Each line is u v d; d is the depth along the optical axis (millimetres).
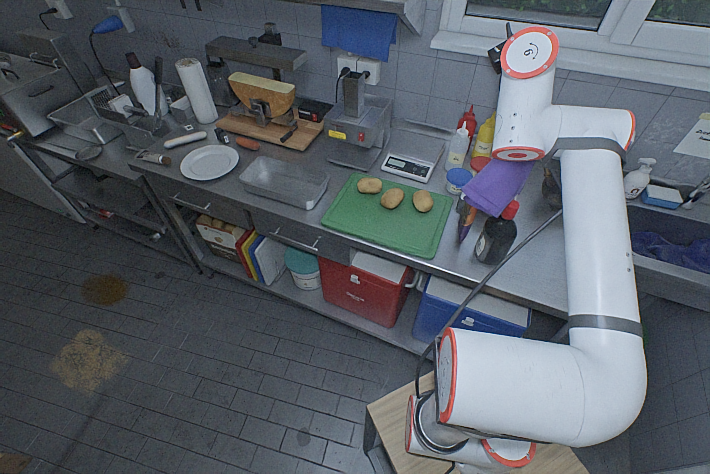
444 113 1436
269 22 1340
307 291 1808
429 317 1432
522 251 1083
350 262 1248
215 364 1763
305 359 1773
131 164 1405
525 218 1175
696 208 1223
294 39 1483
